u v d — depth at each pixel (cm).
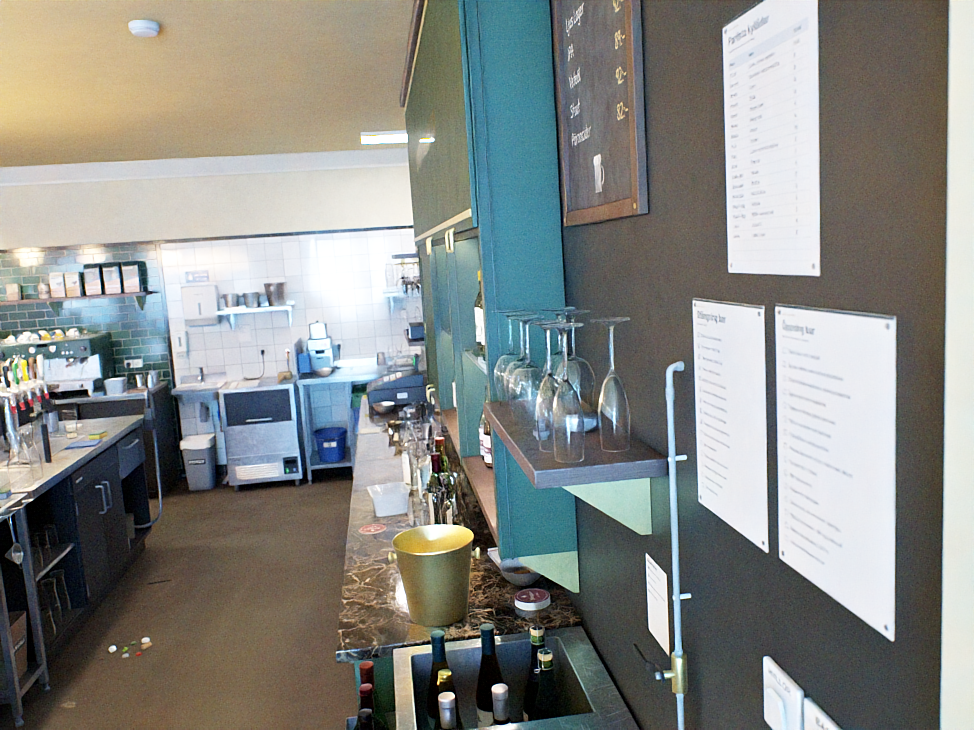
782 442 91.0
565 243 187.5
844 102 74.4
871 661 77.3
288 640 400.8
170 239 699.7
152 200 694.5
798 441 87.4
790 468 89.6
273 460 673.9
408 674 180.9
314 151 693.5
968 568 61.3
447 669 174.7
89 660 393.1
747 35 91.4
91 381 650.9
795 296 86.0
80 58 352.5
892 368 70.2
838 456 79.8
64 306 695.2
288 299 719.7
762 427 95.6
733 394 102.8
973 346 59.0
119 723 336.0
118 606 455.3
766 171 89.6
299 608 437.3
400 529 278.0
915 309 66.8
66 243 689.6
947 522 62.3
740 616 106.7
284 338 723.4
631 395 146.4
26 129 508.0
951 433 61.1
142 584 485.4
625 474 128.9
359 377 672.9
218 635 411.2
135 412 658.3
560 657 192.7
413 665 190.2
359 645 196.0
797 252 84.4
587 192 162.4
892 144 68.1
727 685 113.0
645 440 140.5
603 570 177.0
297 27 327.6
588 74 154.8
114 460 480.3
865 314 73.5
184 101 455.6
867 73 70.6
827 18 75.9
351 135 618.5
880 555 74.2
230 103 469.4
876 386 72.7
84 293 696.1
